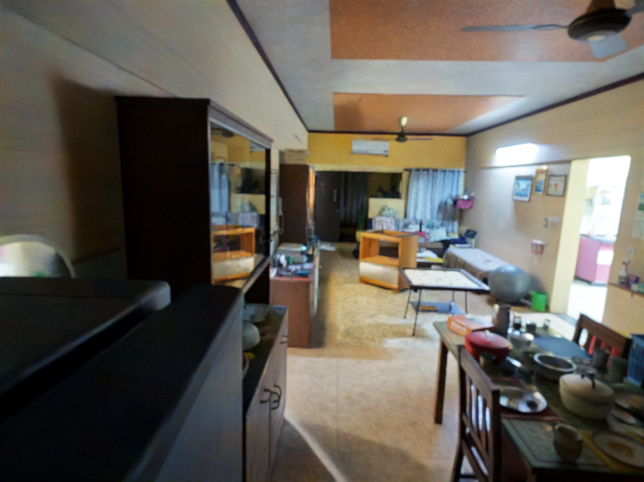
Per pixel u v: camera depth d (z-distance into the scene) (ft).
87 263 3.729
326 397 10.014
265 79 12.092
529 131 19.724
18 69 2.901
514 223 21.003
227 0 7.701
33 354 0.479
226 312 0.661
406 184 29.851
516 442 4.893
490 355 6.644
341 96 16.976
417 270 15.874
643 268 12.311
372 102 18.076
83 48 3.589
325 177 33.466
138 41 4.483
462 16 8.543
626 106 13.266
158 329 0.579
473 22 8.845
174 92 5.484
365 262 20.732
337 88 15.677
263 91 11.840
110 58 3.954
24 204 2.989
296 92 16.645
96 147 3.834
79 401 0.394
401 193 30.524
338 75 13.724
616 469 4.500
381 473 7.511
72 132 3.488
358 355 12.451
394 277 19.362
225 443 0.664
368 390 10.410
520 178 20.437
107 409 0.382
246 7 8.499
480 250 25.185
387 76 13.667
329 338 13.699
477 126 25.039
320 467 7.609
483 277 19.806
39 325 0.568
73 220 3.539
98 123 3.854
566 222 16.577
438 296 19.173
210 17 6.881
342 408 9.560
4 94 2.789
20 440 0.337
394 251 27.670
